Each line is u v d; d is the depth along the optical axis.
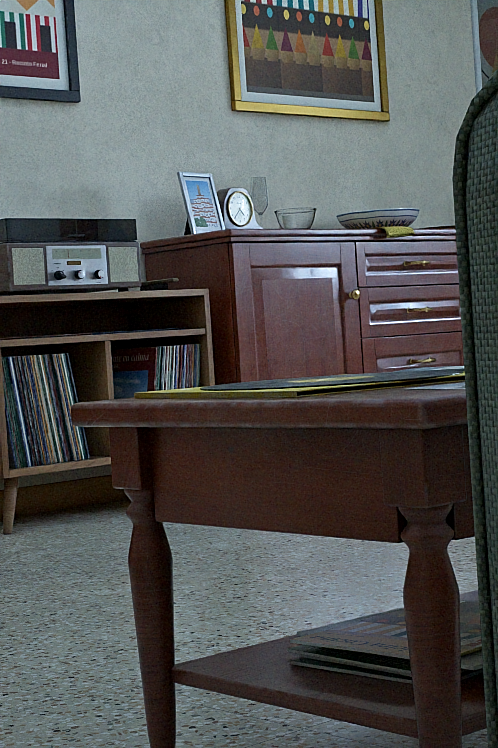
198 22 5.058
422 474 1.320
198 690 2.104
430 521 1.340
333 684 1.556
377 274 4.956
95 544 3.730
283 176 5.305
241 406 1.460
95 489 4.696
